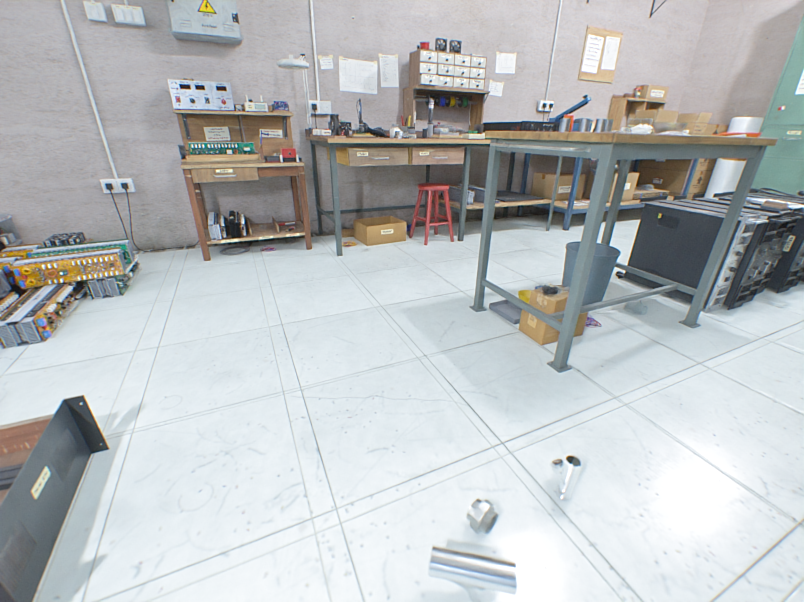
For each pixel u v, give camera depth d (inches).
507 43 126.63
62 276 69.85
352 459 39.13
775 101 130.24
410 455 39.75
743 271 71.08
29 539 27.48
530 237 124.82
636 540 31.60
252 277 86.88
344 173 120.87
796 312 74.13
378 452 40.05
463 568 25.96
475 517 31.09
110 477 36.44
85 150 91.12
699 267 72.81
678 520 33.29
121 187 96.08
